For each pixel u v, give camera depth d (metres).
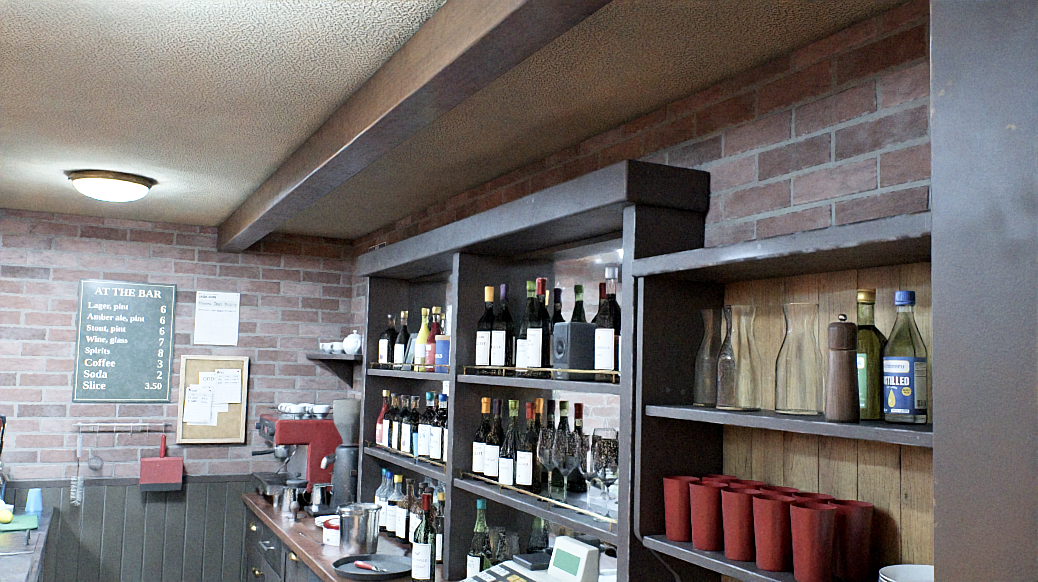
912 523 1.502
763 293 1.871
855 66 1.699
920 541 1.486
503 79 2.097
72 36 1.893
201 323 4.587
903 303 1.436
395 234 4.277
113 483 4.364
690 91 2.148
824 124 1.760
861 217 1.661
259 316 4.726
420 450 3.346
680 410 1.764
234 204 3.932
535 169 2.930
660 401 1.896
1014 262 0.501
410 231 4.072
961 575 0.520
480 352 2.884
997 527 0.502
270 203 3.244
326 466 4.060
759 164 1.929
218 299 4.631
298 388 4.796
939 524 0.536
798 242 1.459
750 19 1.697
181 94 2.292
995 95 0.518
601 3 1.332
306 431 4.275
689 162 2.163
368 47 1.908
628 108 2.303
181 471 4.436
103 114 2.506
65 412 4.291
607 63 1.966
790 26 1.726
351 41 1.875
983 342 0.516
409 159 2.957
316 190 2.880
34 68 2.115
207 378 4.572
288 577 3.659
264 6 1.701
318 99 2.302
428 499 2.808
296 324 4.811
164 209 4.122
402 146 2.780
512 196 3.087
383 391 3.866
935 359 0.545
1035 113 0.495
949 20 0.550
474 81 1.719
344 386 4.911
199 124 2.585
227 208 4.044
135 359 4.437
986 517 0.508
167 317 4.515
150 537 4.428
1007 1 0.515
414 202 3.755
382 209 3.952
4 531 3.618
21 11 1.761
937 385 0.542
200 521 4.537
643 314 1.888
